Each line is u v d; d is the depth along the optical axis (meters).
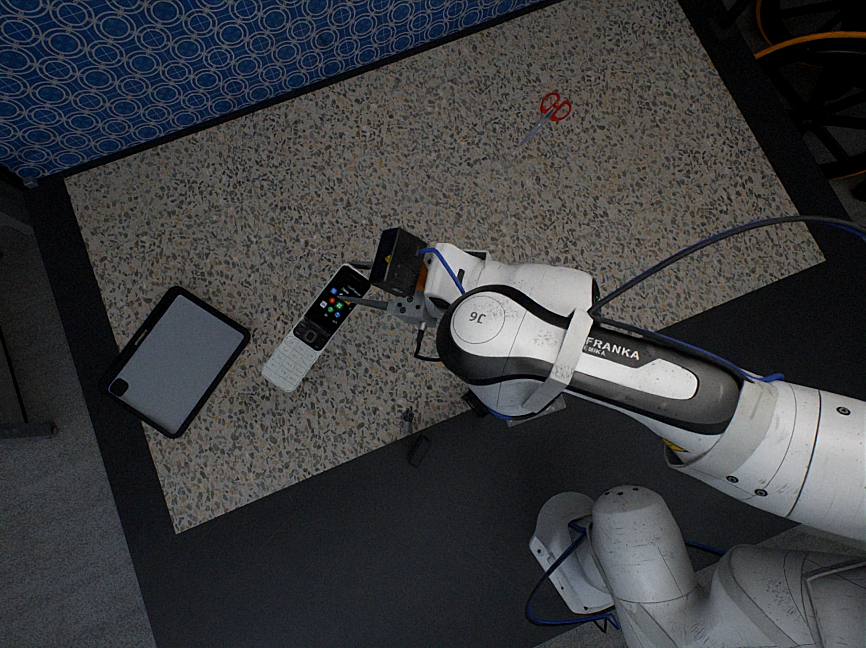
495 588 0.976
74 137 1.045
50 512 1.690
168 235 1.093
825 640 0.467
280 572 0.976
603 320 0.416
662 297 1.084
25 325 1.801
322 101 1.156
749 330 1.075
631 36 1.197
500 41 1.190
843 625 0.466
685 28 1.203
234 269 1.082
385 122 1.149
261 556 0.980
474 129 1.149
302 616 0.962
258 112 1.149
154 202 1.106
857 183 1.944
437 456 1.019
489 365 0.437
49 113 0.968
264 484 1.003
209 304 1.067
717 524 1.003
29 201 1.104
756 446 0.378
